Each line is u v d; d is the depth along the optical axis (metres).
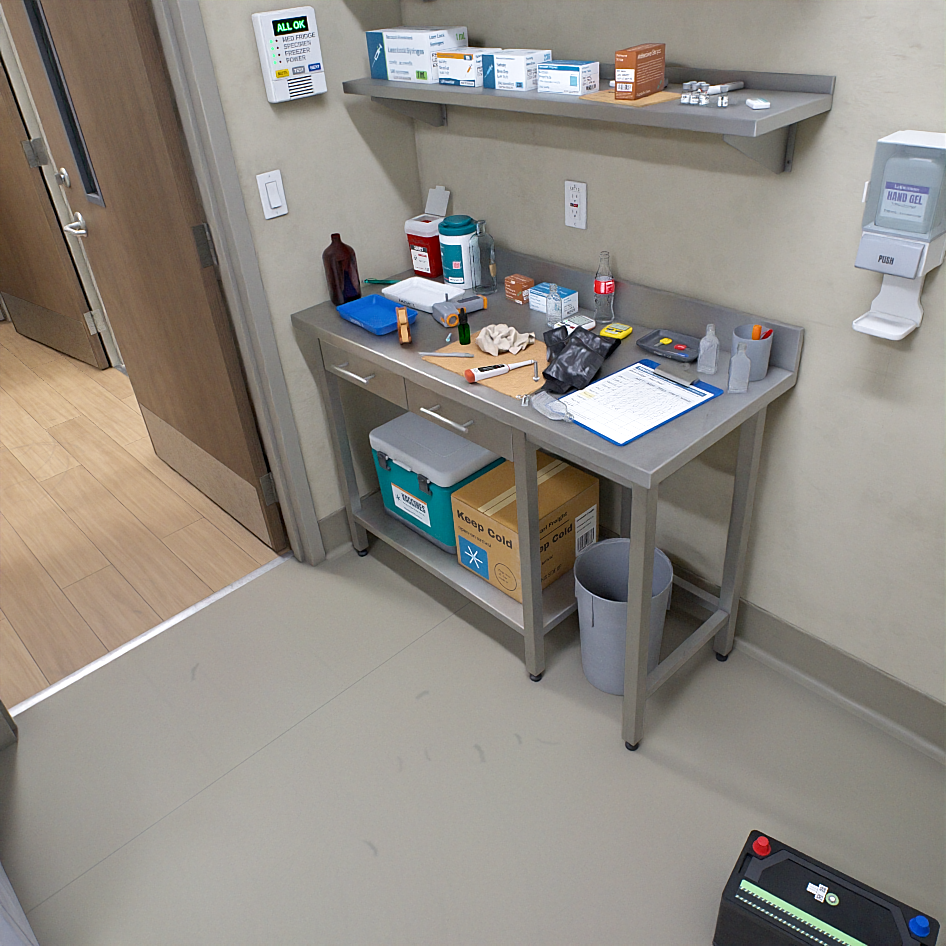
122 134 2.212
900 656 1.916
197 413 2.764
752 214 1.708
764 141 1.522
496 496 2.215
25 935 1.615
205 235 2.197
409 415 2.533
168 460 3.287
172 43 1.868
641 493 1.578
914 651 1.881
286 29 1.953
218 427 2.667
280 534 2.766
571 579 2.285
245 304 2.219
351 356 2.191
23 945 1.543
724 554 2.198
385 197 2.388
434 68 1.940
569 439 1.612
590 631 2.078
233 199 2.056
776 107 1.414
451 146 2.293
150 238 2.390
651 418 1.641
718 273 1.832
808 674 2.155
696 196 1.788
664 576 2.098
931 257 1.421
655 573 2.140
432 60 1.928
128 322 2.895
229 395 2.467
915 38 1.350
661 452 1.541
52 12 2.208
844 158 1.520
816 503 1.906
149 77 1.955
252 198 2.103
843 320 1.661
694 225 1.824
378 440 2.426
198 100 1.920
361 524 2.614
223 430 2.644
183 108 1.960
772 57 1.537
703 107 1.460
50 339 4.411
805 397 1.805
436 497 2.313
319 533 2.680
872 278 1.580
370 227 2.390
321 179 2.221
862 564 1.884
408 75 1.997
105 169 2.419
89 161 2.481
